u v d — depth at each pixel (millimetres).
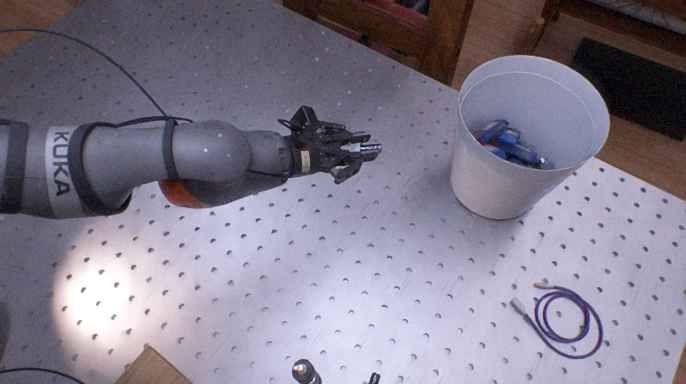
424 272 961
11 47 2563
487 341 888
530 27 1132
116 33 1351
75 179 573
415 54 1474
